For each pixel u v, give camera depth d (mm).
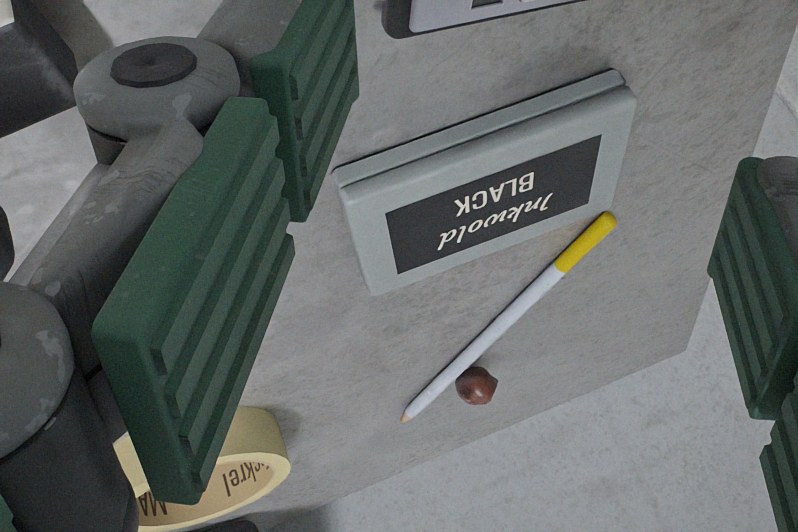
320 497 596
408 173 271
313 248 314
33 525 53
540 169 291
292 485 549
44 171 231
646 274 458
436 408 522
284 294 335
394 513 620
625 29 270
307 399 435
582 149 290
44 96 184
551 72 275
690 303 527
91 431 56
